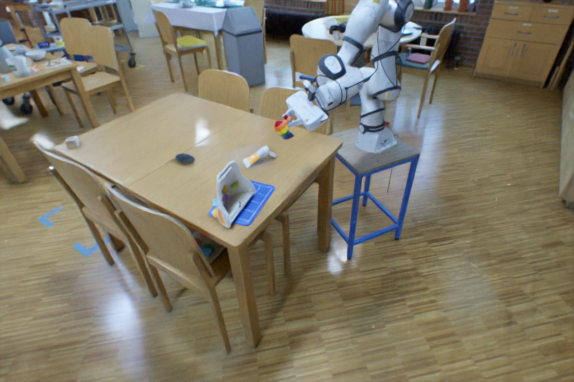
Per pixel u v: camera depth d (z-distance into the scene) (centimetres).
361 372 148.3
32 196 254.7
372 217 225.9
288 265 185.3
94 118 298.6
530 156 277.9
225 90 208.1
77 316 174.0
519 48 375.4
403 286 182.5
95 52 327.1
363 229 217.3
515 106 352.1
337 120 338.5
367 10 122.9
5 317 174.8
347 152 173.7
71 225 228.2
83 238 218.2
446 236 210.4
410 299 176.1
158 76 454.9
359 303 175.2
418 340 158.8
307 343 159.3
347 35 129.6
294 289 183.0
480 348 155.0
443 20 439.3
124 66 492.5
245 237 114.0
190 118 186.7
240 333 164.1
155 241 120.8
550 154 279.4
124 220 132.0
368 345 157.6
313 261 197.8
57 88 430.4
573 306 170.3
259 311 173.2
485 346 155.7
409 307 172.5
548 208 227.8
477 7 419.0
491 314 168.1
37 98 352.1
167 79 444.8
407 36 313.9
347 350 156.1
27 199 252.0
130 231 136.1
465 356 152.4
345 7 467.2
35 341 164.0
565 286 179.6
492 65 398.9
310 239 211.7
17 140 324.7
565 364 148.4
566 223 216.3
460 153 284.4
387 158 168.2
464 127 319.7
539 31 358.3
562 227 213.6
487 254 198.2
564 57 356.4
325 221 188.6
